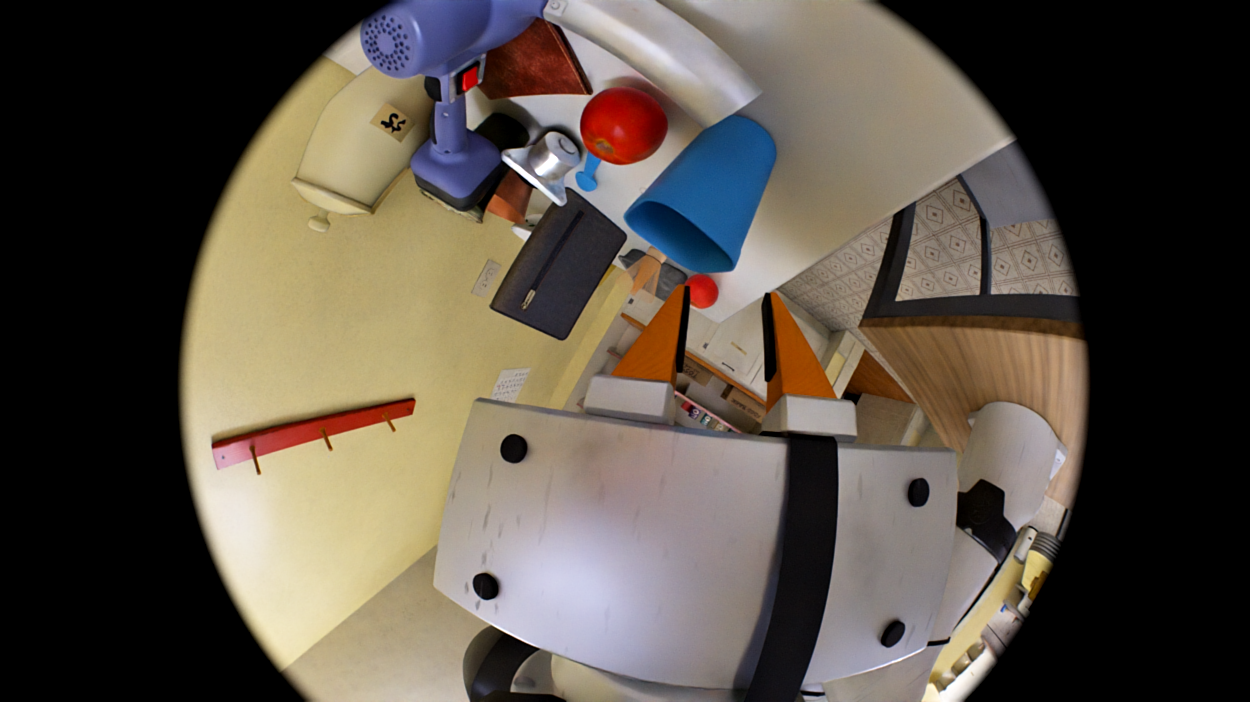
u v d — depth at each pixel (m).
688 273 0.486
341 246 0.256
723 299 0.510
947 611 0.071
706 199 0.110
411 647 0.575
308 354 0.274
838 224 0.148
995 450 0.100
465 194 0.179
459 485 0.052
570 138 0.216
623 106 0.108
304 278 0.207
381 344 0.471
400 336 0.521
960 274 0.485
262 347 0.154
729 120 0.107
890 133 0.052
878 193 0.095
